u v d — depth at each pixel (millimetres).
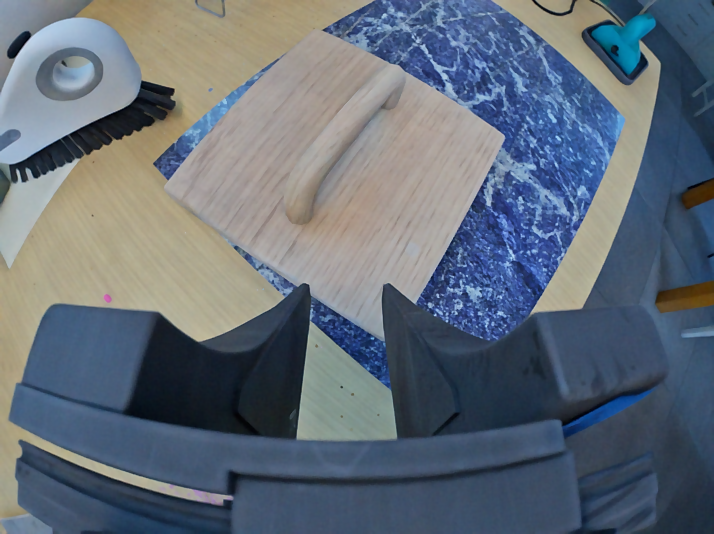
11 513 137
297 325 114
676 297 1003
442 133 226
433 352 73
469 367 52
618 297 1105
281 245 199
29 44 96
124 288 206
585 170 266
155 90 206
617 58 295
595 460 976
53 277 198
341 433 207
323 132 171
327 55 228
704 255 1253
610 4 1638
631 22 243
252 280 219
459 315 227
